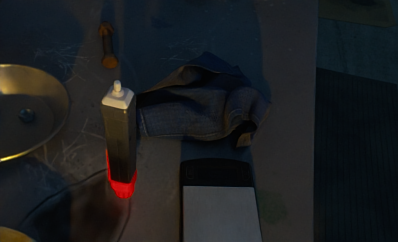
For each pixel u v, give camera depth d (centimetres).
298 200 43.2
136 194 41.4
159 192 41.9
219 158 42.8
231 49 58.8
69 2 61.4
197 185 40.4
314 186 152.0
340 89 189.7
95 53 54.8
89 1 62.2
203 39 59.6
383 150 167.7
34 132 43.6
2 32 55.2
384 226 144.7
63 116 42.7
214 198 39.4
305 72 57.2
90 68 52.8
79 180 41.8
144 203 40.9
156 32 59.4
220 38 60.2
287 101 52.9
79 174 42.3
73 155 43.7
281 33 62.7
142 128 44.6
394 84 196.0
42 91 46.3
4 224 38.1
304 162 46.6
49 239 37.5
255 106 43.9
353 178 156.8
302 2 69.0
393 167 162.7
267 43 60.7
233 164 42.5
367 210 148.2
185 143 46.4
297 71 57.1
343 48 211.4
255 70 56.3
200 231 37.0
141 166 43.7
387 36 221.9
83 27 58.0
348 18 229.1
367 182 156.2
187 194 39.3
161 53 56.4
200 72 49.1
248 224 38.0
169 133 45.7
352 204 148.9
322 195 150.0
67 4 61.0
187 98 46.9
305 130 49.9
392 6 241.9
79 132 45.8
